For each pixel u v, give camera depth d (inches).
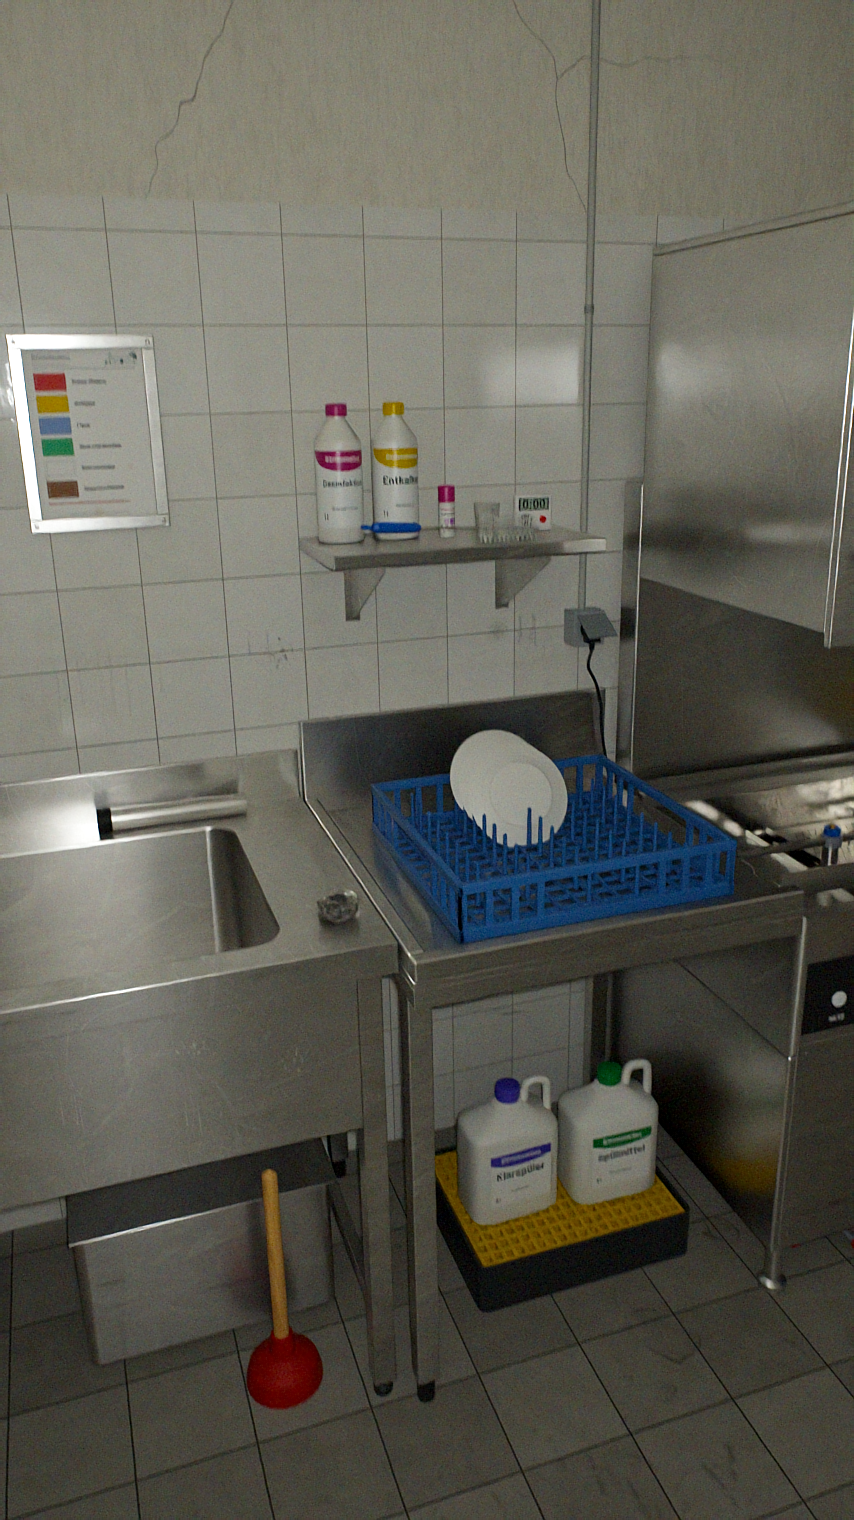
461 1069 103.71
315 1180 81.32
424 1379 75.76
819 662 97.56
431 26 76.66
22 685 80.59
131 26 70.89
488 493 87.97
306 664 87.18
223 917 85.65
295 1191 80.34
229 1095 66.08
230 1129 66.80
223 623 84.08
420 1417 75.68
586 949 67.71
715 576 78.63
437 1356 75.53
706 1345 80.94
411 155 78.69
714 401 76.20
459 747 92.42
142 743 84.74
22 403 74.76
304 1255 82.58
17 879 79.71
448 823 87.59
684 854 72.36
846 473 64.65
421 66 77.20
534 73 79.80
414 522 81.57
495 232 82.19
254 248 77.10
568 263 84.66
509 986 66.51
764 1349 80.52
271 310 78.66
